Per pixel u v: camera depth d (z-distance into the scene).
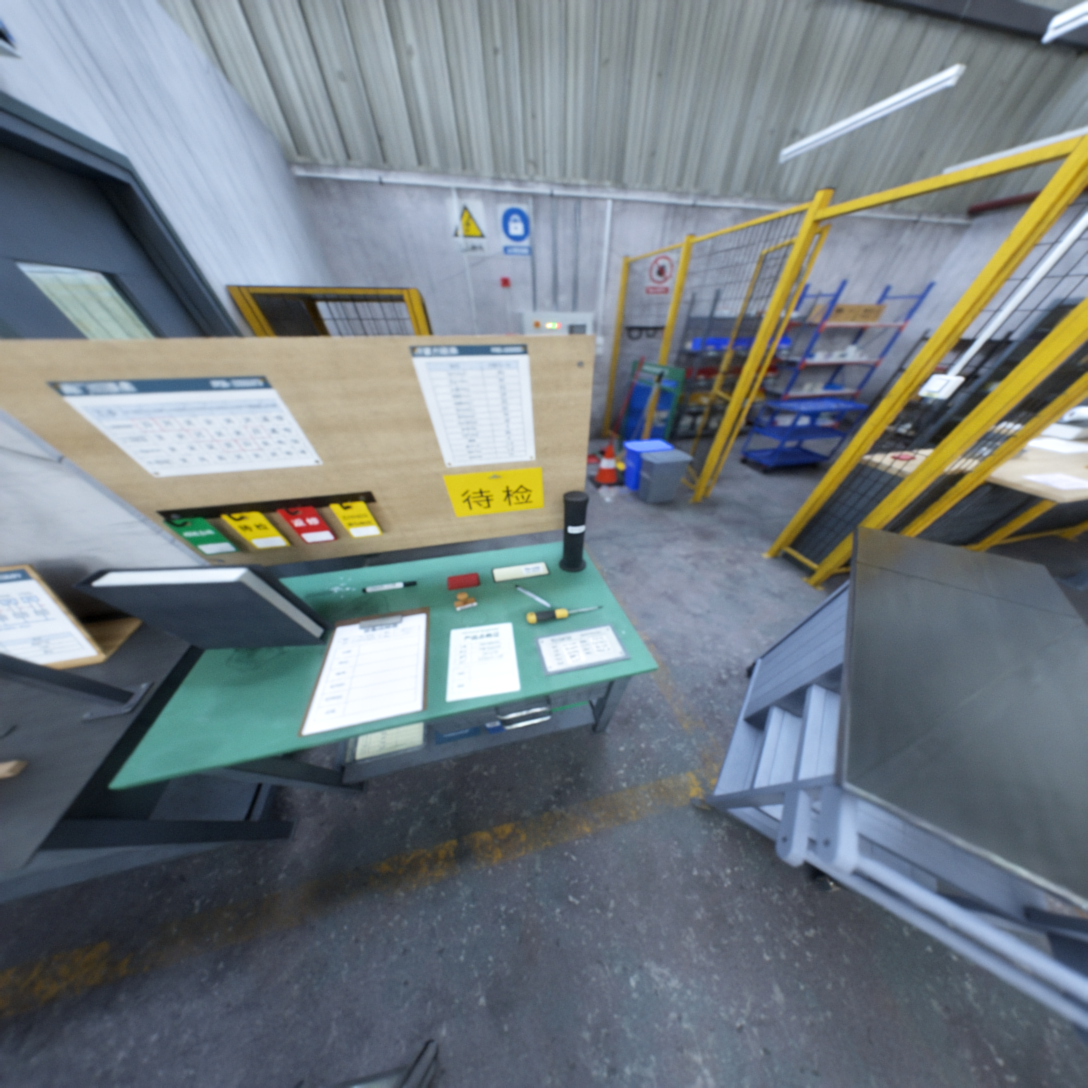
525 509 0.939
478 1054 0.742
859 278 3.802
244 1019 0.779
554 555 1.096
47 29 0.826
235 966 0.843
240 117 1.774
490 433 0.744
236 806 0.996
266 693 0.693
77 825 0.595
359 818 1.093
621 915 0.914
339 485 0.757
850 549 1.764
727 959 0.851
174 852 0.910
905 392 1.411
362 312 3.037
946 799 0.494
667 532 2.552
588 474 3.506
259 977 0.829
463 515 0.904
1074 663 0.688
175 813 0.982
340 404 0.631
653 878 0.975
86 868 0.884
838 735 0.590
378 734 1.164
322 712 0.656
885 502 1.573
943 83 1.795
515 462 0.817
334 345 0.561
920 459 1.669
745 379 2.153
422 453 0.744
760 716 1.153
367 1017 0.781
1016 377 1.117
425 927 0.897
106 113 0.940
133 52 1.102
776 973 0.833
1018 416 1.350
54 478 0.661
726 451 2.573
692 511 2.830
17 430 0.594
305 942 0.875
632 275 3.117
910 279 3.943
